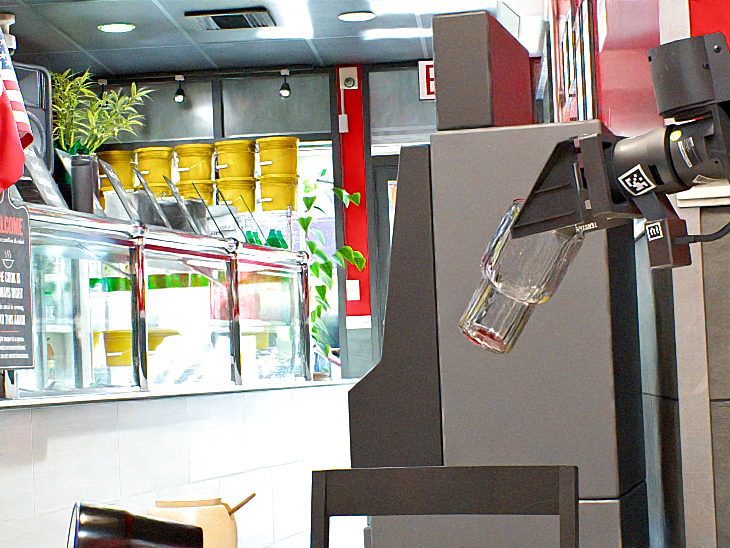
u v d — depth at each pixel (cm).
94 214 588.1
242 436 681.0
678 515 293.9
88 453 540.7
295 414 749.1
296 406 751.1
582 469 285.6
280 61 996.1
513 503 230.7
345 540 813.6
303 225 944.3
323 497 239.0
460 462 290.9
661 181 155.8
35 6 823.3
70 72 1003.7
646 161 155.0
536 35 719.4
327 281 959.1
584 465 285.6
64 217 560.1
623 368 298.8
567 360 287.0
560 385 287.1
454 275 292.5
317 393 782.5
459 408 291.3
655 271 315.0
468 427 290.8
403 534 292.9
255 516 691.0
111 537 168.9
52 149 909.3
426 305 293.5
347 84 1005.0
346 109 1012.5
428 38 944.2
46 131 910.5
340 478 239.3
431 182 294.9
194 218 759.8
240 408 680.5
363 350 1004.7
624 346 302.0
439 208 293.6
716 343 275.5
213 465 647.8
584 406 286.0
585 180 157.6
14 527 489.8
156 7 837.6
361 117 1011.6
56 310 949.4
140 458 580.7
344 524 813.4
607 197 154.8
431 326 293.1
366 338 1004.9
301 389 759.4
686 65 152.3
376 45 958.7
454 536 290.6
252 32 907.7
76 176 599.1
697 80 152.1
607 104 413.3
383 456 294.3
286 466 733.1
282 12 860.7
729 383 274.8
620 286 301.0
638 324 325.6
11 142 513.3
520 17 685.9
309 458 765.8
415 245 294.4
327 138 1012.7
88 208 599.0
